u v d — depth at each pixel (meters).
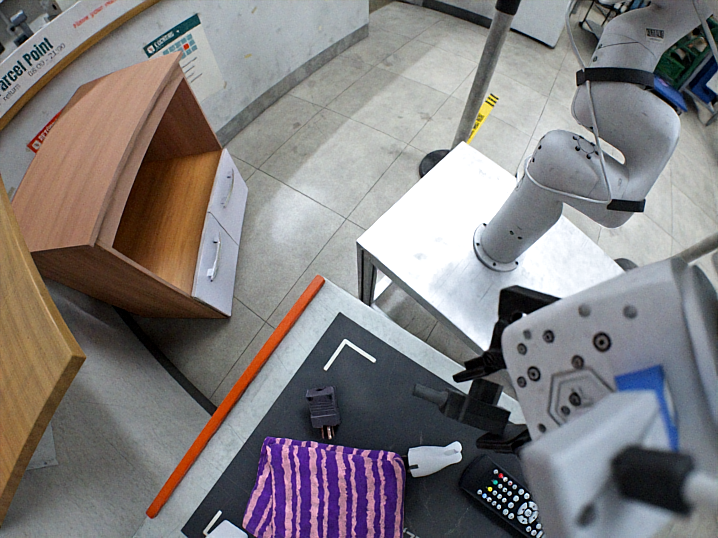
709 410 0.055
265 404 0.356
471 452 0.327
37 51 0.499
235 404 0.356
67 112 0.637
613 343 0.091
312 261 1.297
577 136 0.314
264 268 1.290
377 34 2.021
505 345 0.147
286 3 1.243
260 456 0.324
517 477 0.310
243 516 0.293
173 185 1.049
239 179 1.265
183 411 0.841
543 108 1.689
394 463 0.293
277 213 1.390
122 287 0.761
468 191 0.652
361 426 0.344
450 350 1.148
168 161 1.100
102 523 0.279
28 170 0.554
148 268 0.922
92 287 0.755
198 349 1.163
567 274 0.575
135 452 0.495
